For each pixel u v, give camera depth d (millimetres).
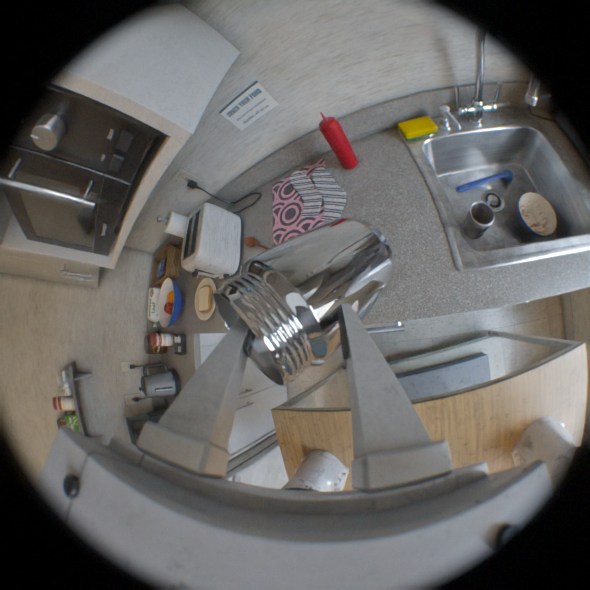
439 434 349
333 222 142
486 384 315
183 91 116
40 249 213
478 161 371
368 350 75
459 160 398
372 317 433
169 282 985
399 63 218
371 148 467
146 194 200
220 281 783
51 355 512
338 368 1365
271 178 682
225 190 717
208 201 770
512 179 313
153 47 64
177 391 922
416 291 381
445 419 351
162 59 81
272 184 683
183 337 907
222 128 435
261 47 204
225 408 60
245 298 91
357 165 490
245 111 389
